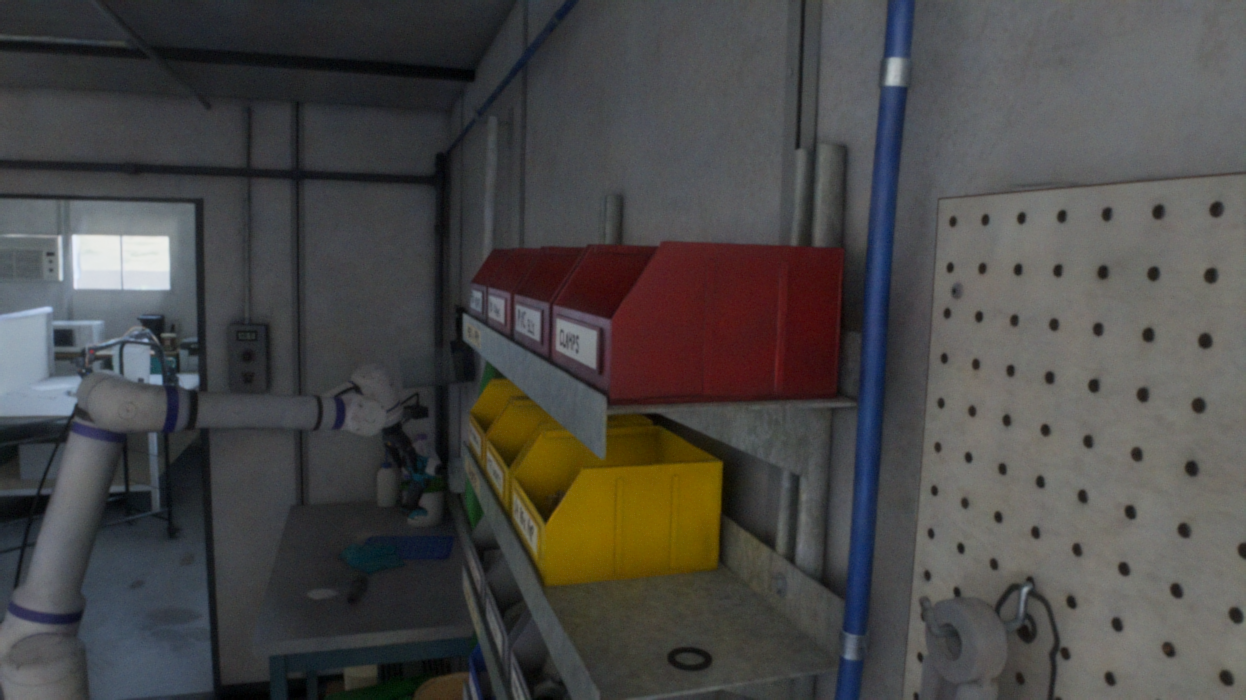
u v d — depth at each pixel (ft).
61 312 24.701
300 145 10.397
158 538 16.740
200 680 11.189
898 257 1.745
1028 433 1.287
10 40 6.599
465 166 9.294
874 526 1.678
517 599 3.369
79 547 5.880
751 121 2.407
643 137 3.344
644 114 3.330
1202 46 1.075
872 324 1.635
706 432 1.873
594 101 4.054
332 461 10.961
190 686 11.013
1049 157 1.343
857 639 1.684
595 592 2.192
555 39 4.880
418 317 11.097
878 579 1.817
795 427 1.941
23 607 5.661
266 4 6.257
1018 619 1.276
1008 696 1.321
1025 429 1.293
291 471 10.814
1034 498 1.274
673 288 1.625
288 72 8.662
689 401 1.662
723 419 1.882
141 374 21.647
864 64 1.853
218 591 10.692
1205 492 0.997
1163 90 1.135
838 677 1.718
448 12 6.445
